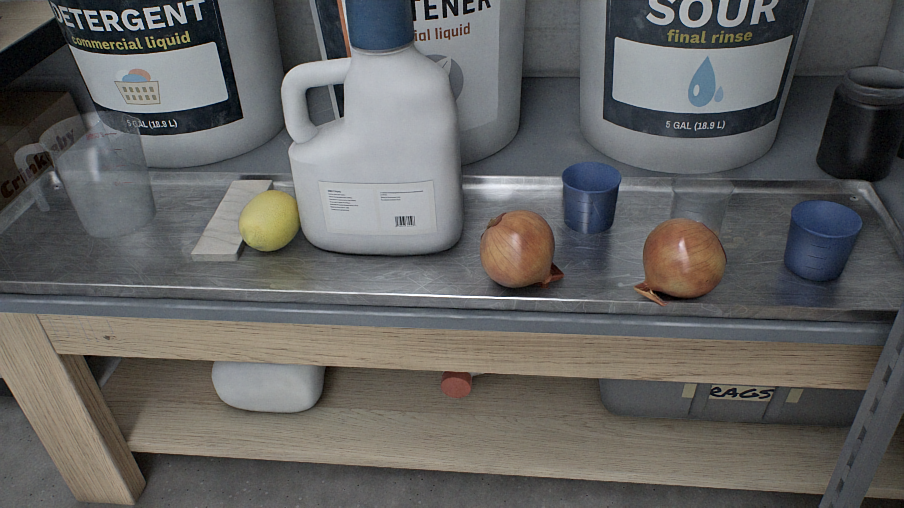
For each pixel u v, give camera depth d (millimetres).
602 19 828
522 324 694
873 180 836
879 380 632
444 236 752
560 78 1121
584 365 758
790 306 656
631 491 995
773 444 936
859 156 821
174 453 999
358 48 654
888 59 871
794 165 881
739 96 815
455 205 741
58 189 925
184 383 1081
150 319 791
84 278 771
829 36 1048
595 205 759
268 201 763
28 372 870
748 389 907
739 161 877
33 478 1068
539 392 1028
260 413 1026
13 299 756
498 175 866
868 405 652
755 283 705
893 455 913
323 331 772
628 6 787
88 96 1249
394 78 654
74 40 877
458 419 997
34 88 1252
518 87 940
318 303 721
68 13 850
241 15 894
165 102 899
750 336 670
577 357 752
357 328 764
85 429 925
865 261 722
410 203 721
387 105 664
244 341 795
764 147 891
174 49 862
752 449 931
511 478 1022
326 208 737
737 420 958
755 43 777
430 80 663
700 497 982
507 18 847
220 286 748
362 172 705
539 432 972
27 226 859
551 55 1112
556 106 1045
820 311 654
